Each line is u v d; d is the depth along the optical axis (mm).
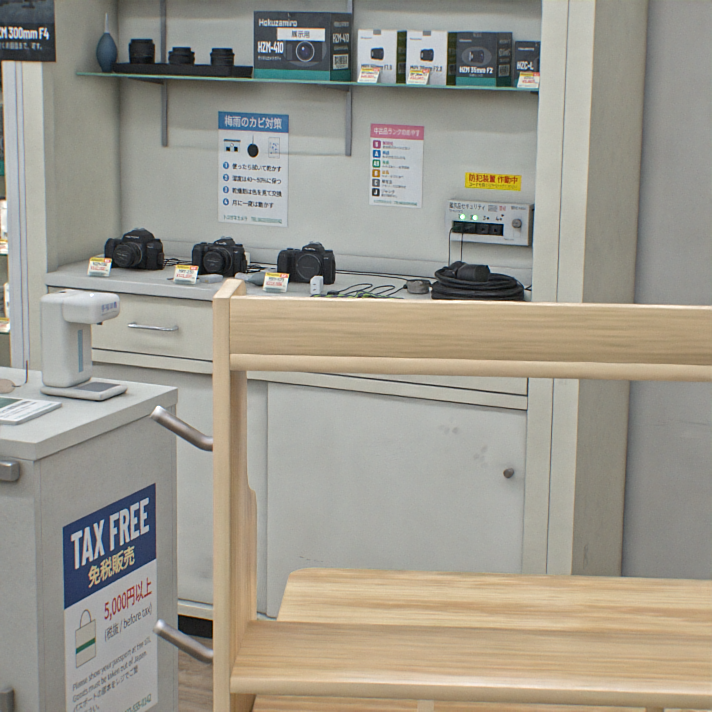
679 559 4291
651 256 4181
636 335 1773
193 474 4322
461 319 1778
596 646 1981
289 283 4255
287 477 4193
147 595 3064
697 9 4030
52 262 4381
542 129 3759
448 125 4303
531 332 1778
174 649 3177
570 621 2389
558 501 3901
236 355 1798
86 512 2849
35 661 2761
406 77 4168
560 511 3904
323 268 4229
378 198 4416
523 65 4067
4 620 2772
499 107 4240
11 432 2745
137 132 4675
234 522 1882
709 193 4095
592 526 4052
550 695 1857
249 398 4215
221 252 4300
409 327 1783
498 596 2486
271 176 4531
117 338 4311
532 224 4251
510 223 4238
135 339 4289
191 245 4656
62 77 4418
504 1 4186
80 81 4495
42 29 4232
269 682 1870
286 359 1796
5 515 2733
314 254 4235
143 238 4408
